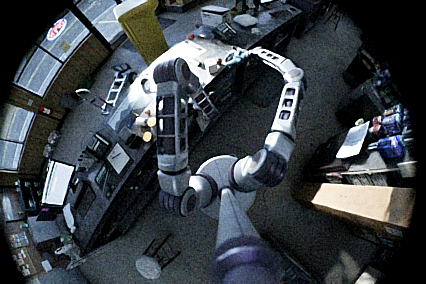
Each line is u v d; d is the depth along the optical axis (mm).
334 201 989
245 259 79
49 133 2506
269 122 1980
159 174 493
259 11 1108
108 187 1126
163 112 431
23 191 2141
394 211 347
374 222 502
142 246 2112
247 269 71
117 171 1149
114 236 1891
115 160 1161
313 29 1939
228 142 2045
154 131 1133
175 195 507
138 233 2137
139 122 1095
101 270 2215
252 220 1915
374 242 1023
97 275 2228
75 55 1850
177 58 353
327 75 1859
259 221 1900
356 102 1257
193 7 2448
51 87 1842
